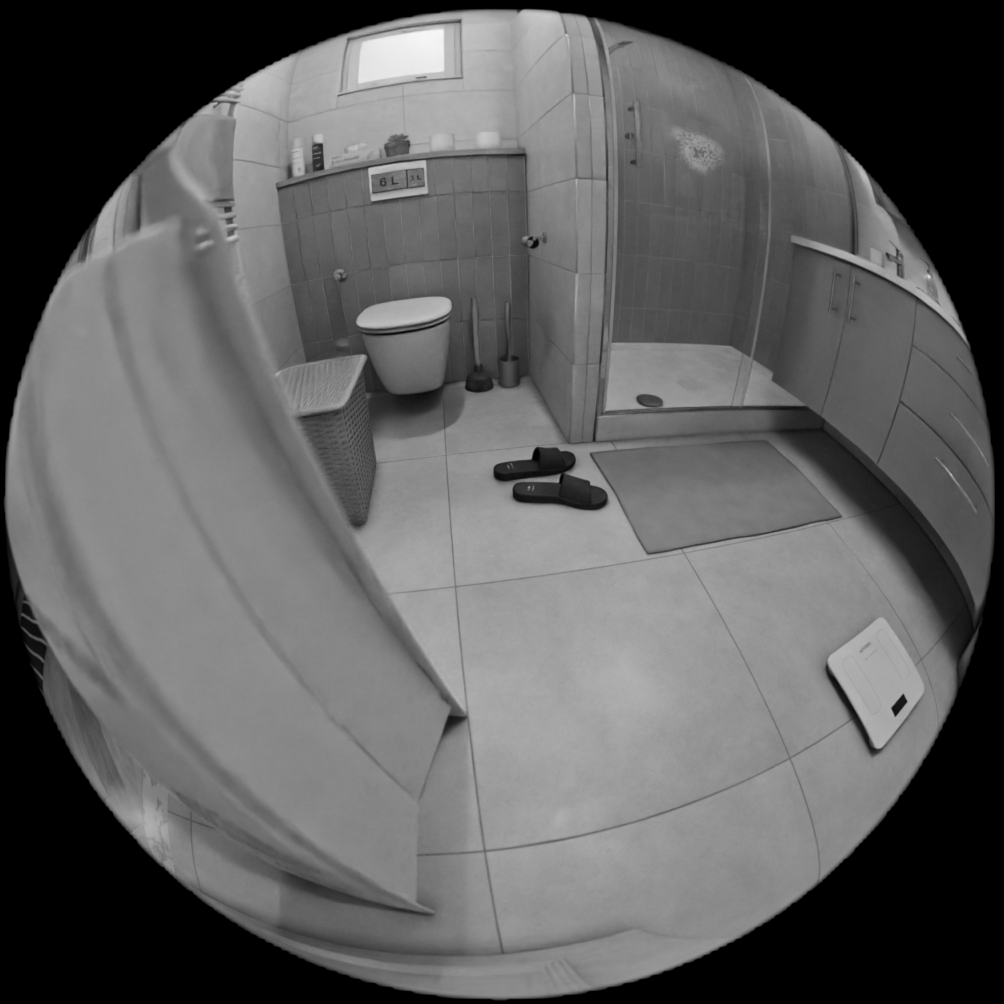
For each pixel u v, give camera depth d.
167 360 0.133
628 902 0.416
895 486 1.167
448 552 1.080
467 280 1.691
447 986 0.152
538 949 0.354
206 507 0.171
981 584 0.402
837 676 0.656
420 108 1.259
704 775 0.588
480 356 1.930
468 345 1.887
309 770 0.237
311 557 0.264
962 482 0.541
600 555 1.049
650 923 0.369
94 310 0.083
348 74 1.058
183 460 0.153
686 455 1.399
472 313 1.702
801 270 1.059
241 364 0.179
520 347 1.927
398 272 1.621
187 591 0.153
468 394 1.865
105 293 0.086
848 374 0.986
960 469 0.546
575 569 1.016
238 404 0.183
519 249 1.628
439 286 1.691
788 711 0.652
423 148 1.408
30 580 0.097
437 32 0.921
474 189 1.431
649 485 1.268
